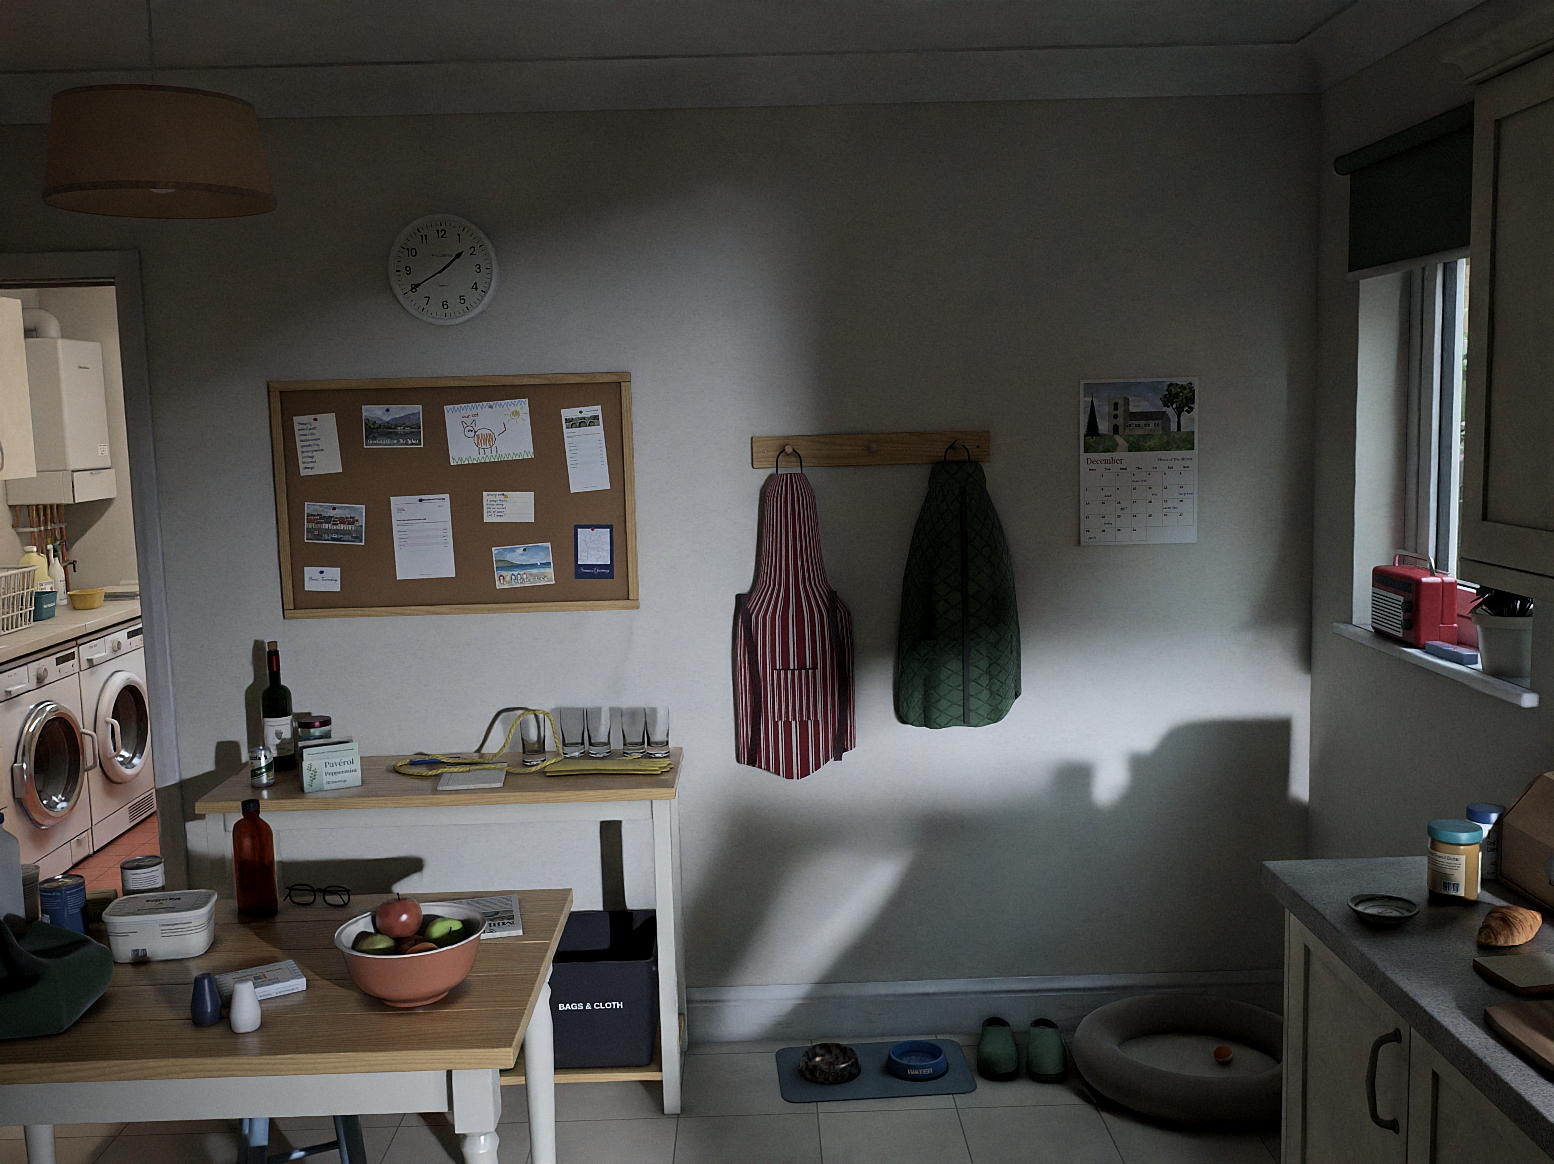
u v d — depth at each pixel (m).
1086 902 3.789
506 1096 3.527
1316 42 3.412
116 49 3.229
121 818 5.822
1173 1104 3.268
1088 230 3.583
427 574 3.646
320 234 3.555
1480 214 2.163
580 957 3.728
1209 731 3.739
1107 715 3.730
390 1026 2.172
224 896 3.334
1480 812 2.213
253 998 2.170
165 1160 3.265
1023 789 3.750
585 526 3.638
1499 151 2.119
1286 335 3.621
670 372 3.608
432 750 3.713
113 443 6.525
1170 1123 3.310
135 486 3.609
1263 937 3.808
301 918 2.651
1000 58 3.476
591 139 3.538
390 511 3.626
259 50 3.271
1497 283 2.135
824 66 3.483
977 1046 3.731
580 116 3.531
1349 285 3.415
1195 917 3.798
